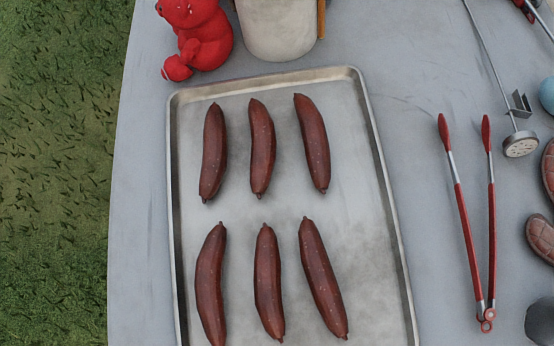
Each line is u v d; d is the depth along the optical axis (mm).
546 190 475
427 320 452
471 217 490
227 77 591
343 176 522
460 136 530
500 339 433
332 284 449
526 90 547
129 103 592
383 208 501
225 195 527
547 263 457
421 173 516
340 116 552
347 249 490
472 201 497
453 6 612
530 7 574
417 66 574
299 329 462
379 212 502
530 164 506
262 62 596
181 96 575
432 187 509
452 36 590
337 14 619
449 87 558
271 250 469
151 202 533
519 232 476
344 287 474
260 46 568
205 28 527
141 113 583
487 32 589
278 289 455
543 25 559
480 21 598
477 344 434
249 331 465
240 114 566
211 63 565
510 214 486
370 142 531
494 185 478
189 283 491
